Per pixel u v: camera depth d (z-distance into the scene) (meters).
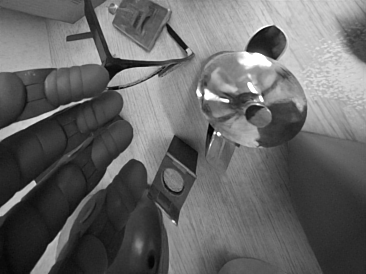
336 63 0.138
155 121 0.208
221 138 0.093
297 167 0.126
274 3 0.163
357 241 0.070
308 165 0.108
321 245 0.096
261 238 0.148
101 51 0.081
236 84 0.079
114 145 0.058
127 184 0.053
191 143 0.185
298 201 0.125
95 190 0.240
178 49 0.204
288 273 0.138
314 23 0.147
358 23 0.134
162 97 0.207
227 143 0.092
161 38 0.217
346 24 0.138
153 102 0.212
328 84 0.139
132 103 0.226
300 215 0.121
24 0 0.202
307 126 0.142
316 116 0.140
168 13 0.198
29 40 0.304
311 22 0.148
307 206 0.113
